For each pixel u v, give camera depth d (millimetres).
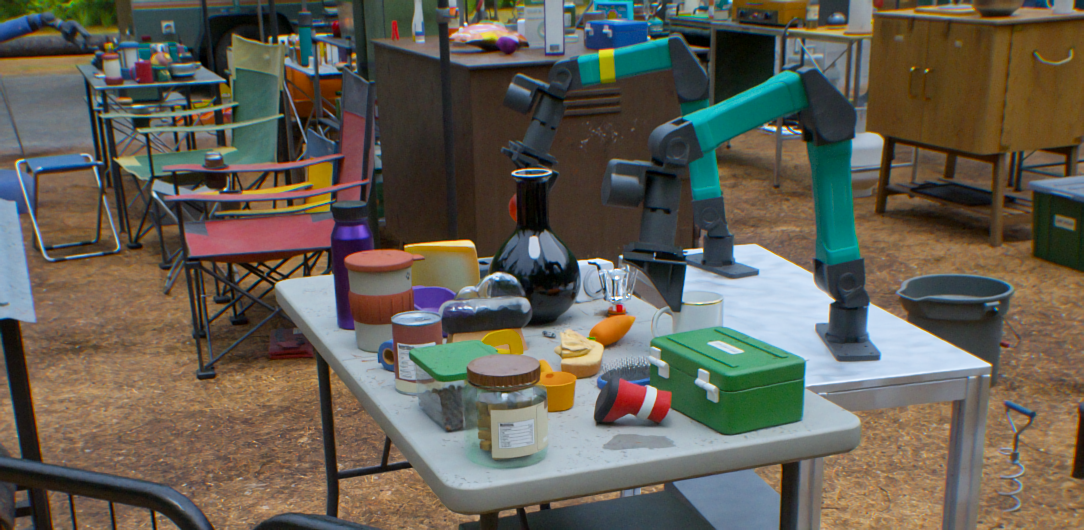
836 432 1905
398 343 2075
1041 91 5928
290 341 4949
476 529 2383
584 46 4926
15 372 2158
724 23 7866
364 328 2300
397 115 5332
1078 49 5921
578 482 1794
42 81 14196
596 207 4732
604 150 4675
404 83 5174
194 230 5012
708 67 8335
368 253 2319
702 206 2805
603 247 4790
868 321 2462
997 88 5851
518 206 2395
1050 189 5686
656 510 2435
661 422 1947
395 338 2078
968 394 2214
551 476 1779
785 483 2002
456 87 4589
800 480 2198
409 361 2075
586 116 4615
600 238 4775
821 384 2148
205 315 4807
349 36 6600
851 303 2271
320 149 5520
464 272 2615
